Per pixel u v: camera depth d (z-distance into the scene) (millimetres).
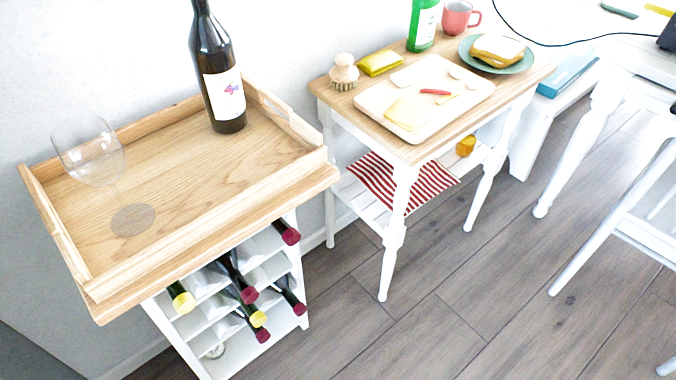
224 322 1053
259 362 1302
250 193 652
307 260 1547
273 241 974
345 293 1460
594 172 1856
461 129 917
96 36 673
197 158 748
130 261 567
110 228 645
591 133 1319
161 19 724
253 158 749
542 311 1420
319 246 1588
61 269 900
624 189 1790
